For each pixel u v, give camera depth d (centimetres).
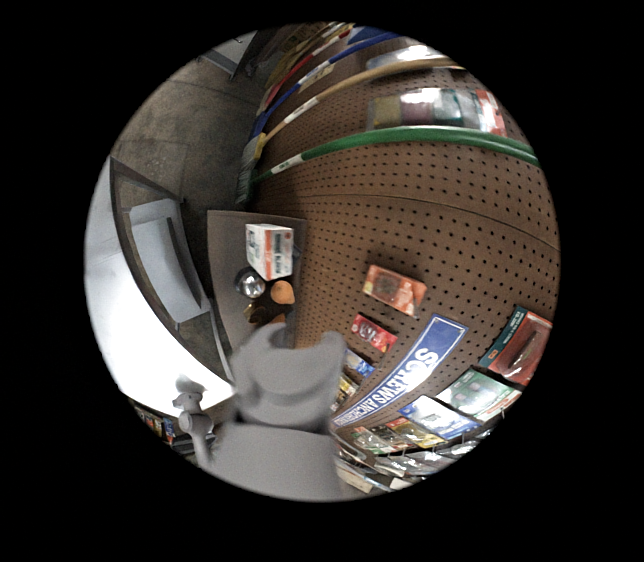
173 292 44.5
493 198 8.5
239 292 27.5
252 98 48.9
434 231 17.2
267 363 6.3
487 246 10.7
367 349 28.5
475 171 9.5
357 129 22.5
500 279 9.0
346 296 31.8
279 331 12.2
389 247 23.4
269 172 39.2
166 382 11.2
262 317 35.9
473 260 12.7
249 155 54.2
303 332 47.7
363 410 29.7
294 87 26.4
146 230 27.2
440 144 12.3
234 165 71.4
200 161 51.3
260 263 21.0
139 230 23.9
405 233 20.9
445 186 14.2
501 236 8.5
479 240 11.7
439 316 17.0
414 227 19.6
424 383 17.4
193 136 38.2
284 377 5.4
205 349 87.3
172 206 39.5
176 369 14.8
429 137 9.9
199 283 65.0
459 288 14.7
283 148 44.9
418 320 20.1
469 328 12.7
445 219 15.5
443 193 14.8
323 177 32.2
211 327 91.8
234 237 23.8
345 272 31.3
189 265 56.4
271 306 37.6
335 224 31.6
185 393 15.0
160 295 37.8
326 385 6.1
